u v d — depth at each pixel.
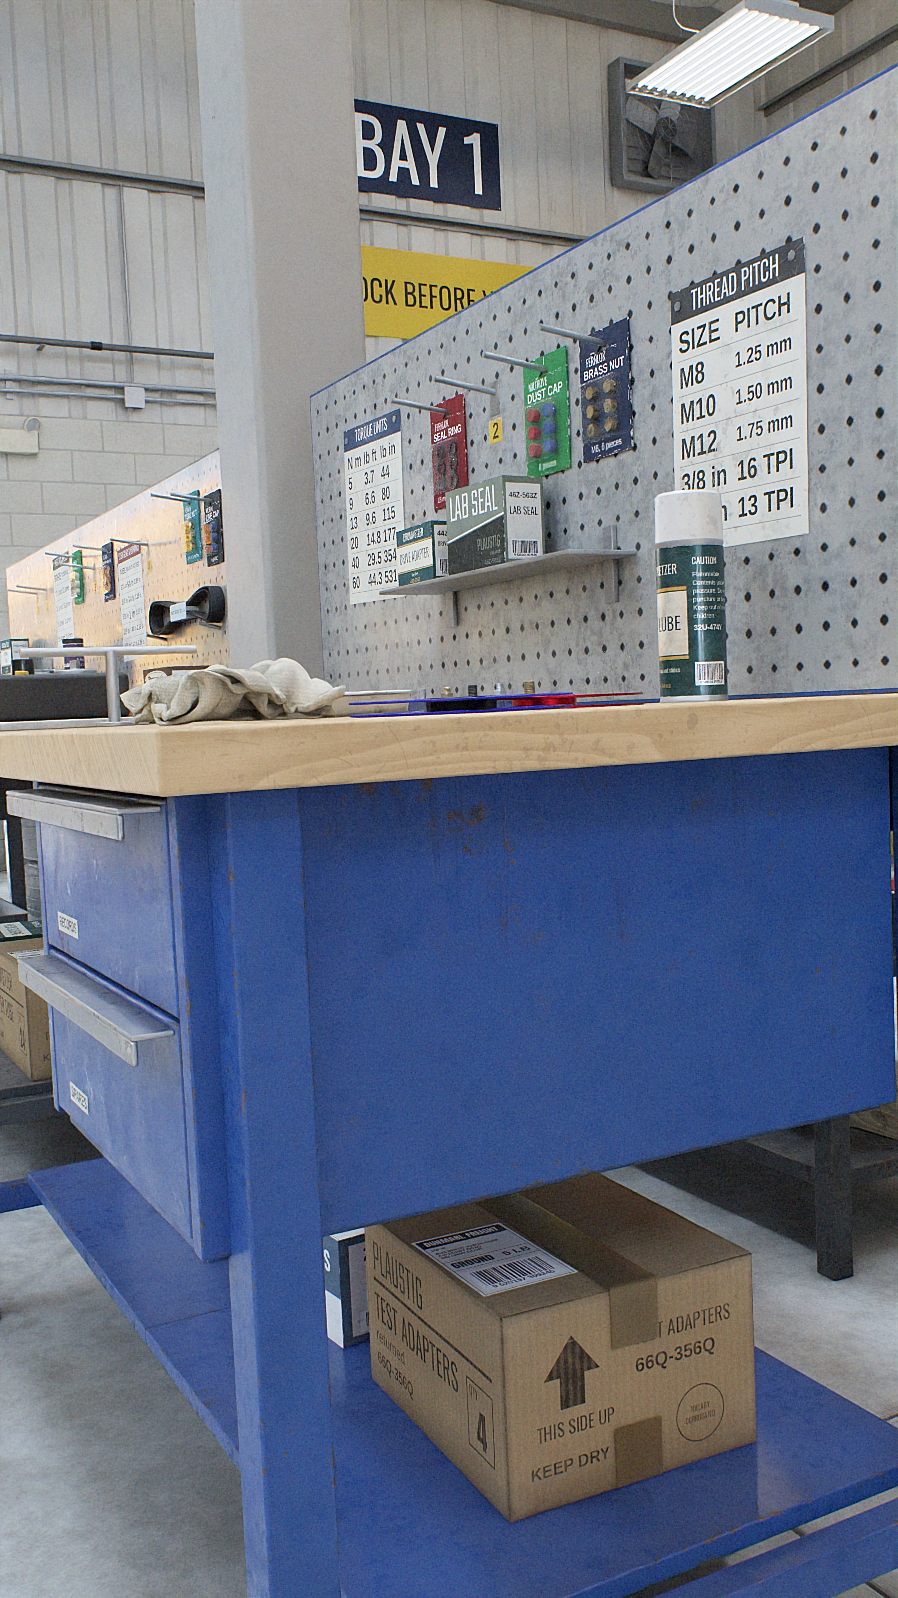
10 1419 1.843
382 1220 1.002
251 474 2.490
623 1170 2.713
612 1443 1.219
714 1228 2.396
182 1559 1.519
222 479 2.625
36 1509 1.628
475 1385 1.219
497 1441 1.187
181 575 3.110
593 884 1.051
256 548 2.495
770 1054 1.139
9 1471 1.714
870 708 1.080
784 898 1.139
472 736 0.917
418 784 0.978
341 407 2.300
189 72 9.250
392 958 0.974
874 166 1.258
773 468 1.401
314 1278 0.913
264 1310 0.898
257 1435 0.908
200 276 9.344
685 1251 1.287
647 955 1.077
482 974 1.009
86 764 0.973
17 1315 2.168
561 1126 1.047
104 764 0.929
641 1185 2.624
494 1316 1.175
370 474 2.220
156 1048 0.979
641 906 1.072
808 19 8.572
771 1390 1.385
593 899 1.051
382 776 0.887
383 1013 0.973
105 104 9.003
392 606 2.187
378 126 9.867
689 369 1.506
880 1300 2.085
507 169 10.397
